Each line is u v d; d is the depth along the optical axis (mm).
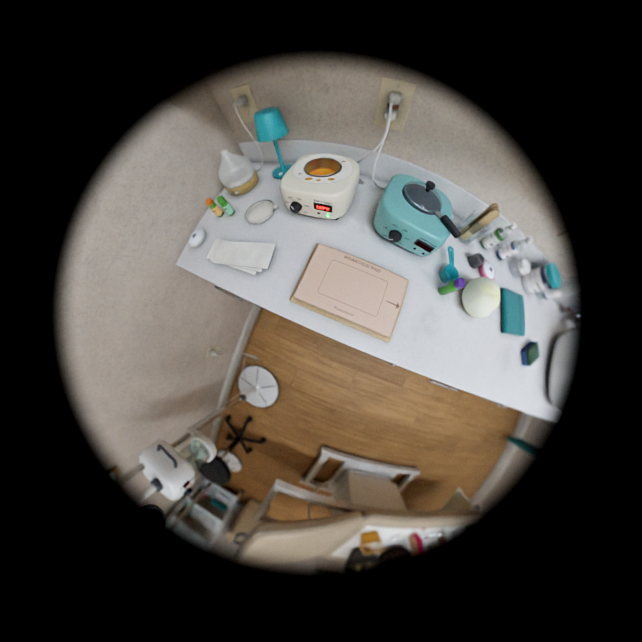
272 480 1097
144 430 404
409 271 356
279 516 1002
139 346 379
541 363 257
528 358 250
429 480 931
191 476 272
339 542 397
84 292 166
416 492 921
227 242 396
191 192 364
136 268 303
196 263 421
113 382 276
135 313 342
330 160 315
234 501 939
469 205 296
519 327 277
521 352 277
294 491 566
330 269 348
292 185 307
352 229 383
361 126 250
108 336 255
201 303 667
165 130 165
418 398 1103
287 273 383
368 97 167
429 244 285
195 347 712
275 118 224
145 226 279
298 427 1167
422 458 997
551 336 259
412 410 1093
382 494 710
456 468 908
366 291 334
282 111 249
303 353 1245
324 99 198
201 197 412
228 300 876
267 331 1293
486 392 288
